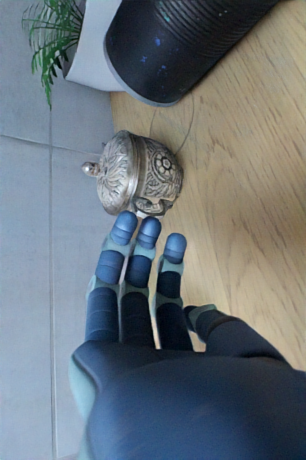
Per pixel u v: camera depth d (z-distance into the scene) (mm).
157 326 129
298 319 177
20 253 332
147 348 103
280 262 192
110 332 103
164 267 144
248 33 231
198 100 286
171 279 142
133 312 123
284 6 202
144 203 271
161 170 262
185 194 295
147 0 197
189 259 281
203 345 253
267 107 210
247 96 228
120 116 475
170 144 328
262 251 205
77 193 406
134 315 122
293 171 188
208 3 178
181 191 298
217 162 255
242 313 217
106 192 274
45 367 294
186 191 293
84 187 417
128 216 133
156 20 201
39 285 327
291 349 180
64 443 274
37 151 403
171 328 121
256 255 210
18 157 384
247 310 213
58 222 372
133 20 214
